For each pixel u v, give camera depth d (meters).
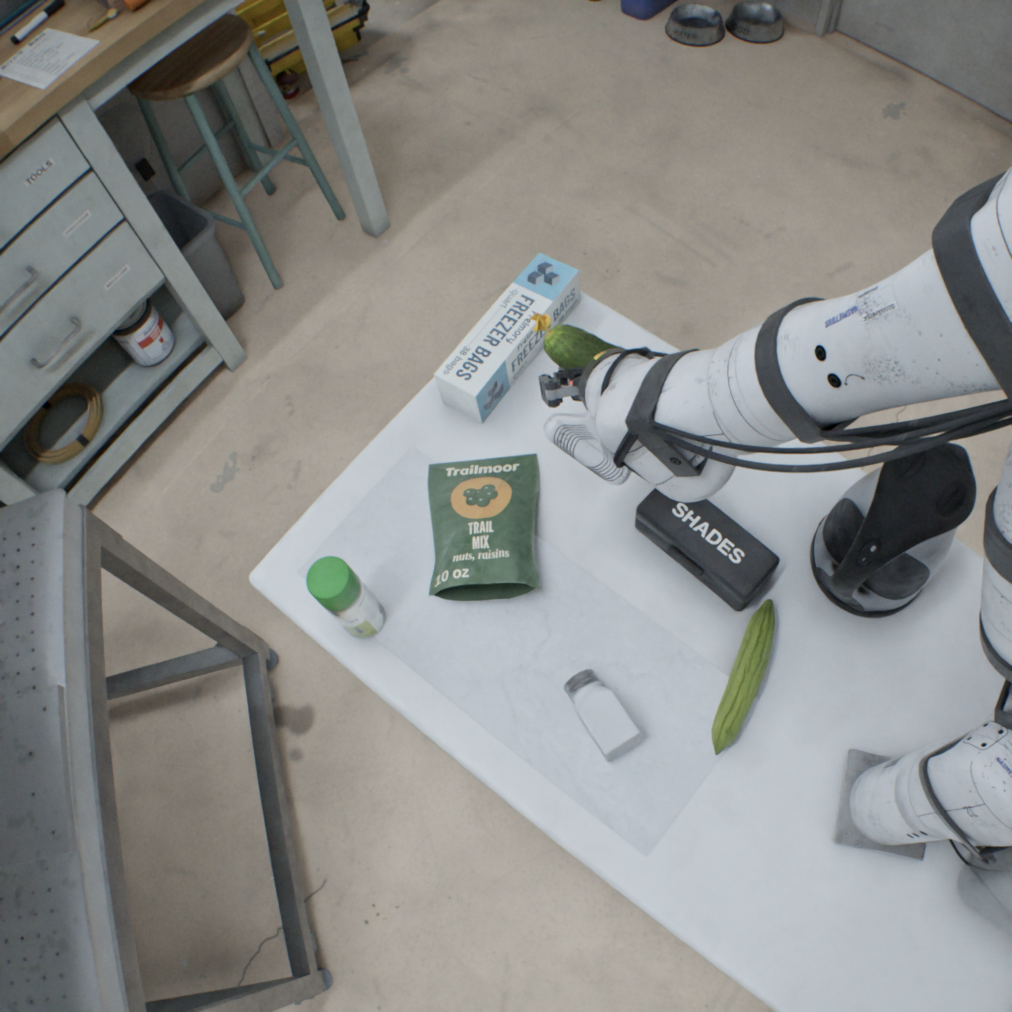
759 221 1.997
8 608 0.872
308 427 1.829
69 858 0.790
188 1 1.092
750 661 0.859
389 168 2.073
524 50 2.227
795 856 0.837
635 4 2.216
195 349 1.906
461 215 2.011
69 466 1.661
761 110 2.133
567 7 2.300
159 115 1.741
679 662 0.896
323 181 1.856
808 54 2.223
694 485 0.524
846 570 0.751
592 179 2.044
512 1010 1.476
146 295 1.516
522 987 1.488
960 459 0.763
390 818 1.580
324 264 1.973
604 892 1.538
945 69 2.133
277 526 1.759
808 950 0.810
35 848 0.780
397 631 0.910
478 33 2.261
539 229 1.991
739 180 2.042
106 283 1.391
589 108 2.134
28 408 1.412
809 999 0.796
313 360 1.884
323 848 1.563
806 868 0.834
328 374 1.871
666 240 1.976
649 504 0.896
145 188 1.865
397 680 0.895
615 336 1.019
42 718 0.821
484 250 1.973
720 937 0.815
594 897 1.535
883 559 0.726
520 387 0.998
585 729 0.877
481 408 0.954
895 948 0.808
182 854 1.558
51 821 0.788
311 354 1.889
